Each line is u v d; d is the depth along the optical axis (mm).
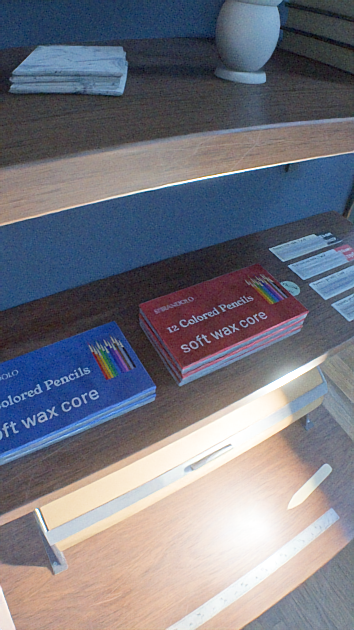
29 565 650
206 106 190
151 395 396
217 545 701
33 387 377
